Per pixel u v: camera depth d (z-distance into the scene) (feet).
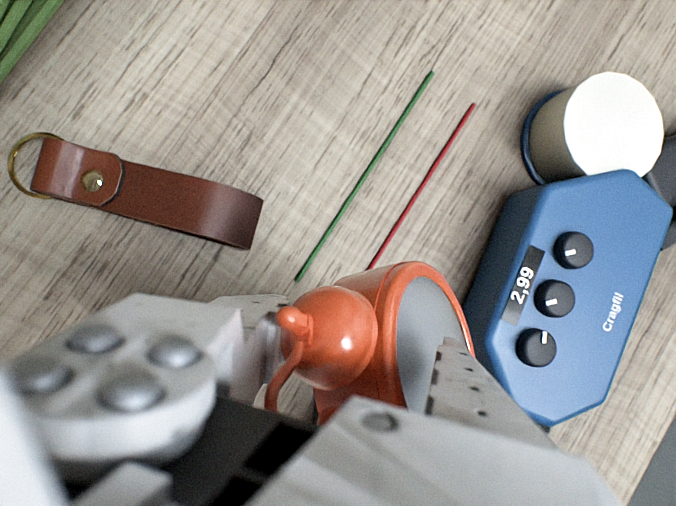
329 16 0.861
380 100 0.876
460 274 0.900
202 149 0.822
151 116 0.809
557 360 0.788
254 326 0.321
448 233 0.896
